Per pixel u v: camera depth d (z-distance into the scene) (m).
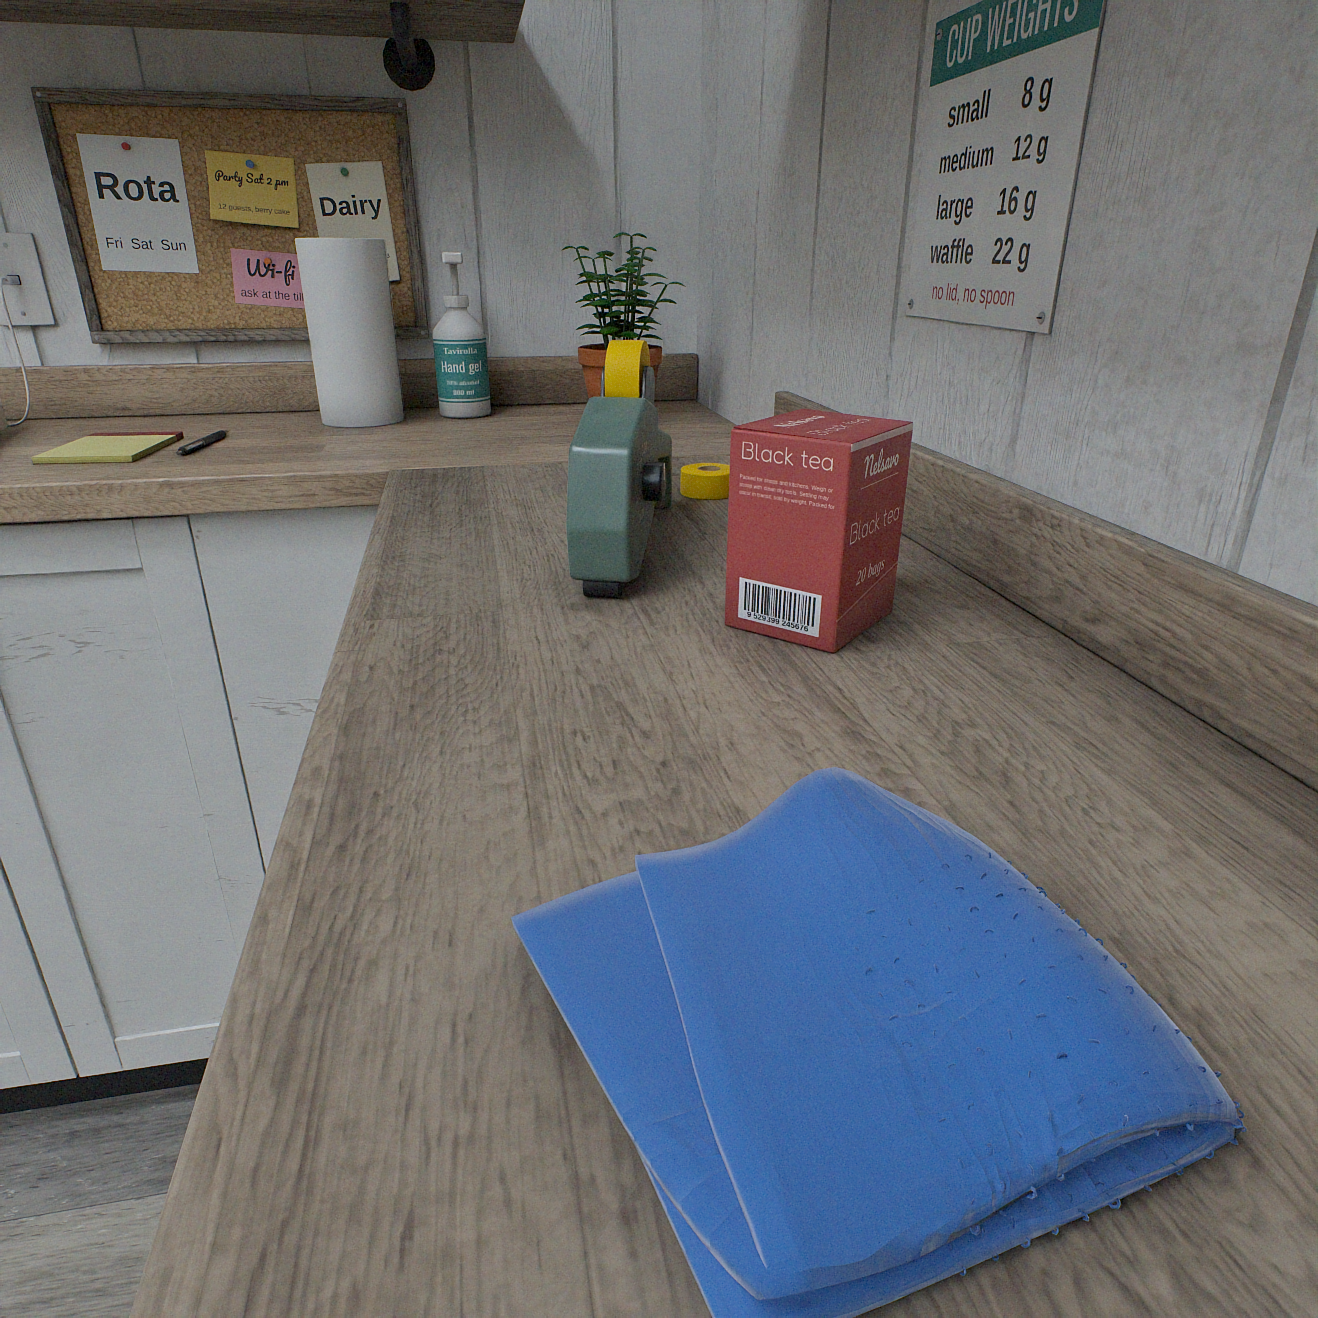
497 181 1.281
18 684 1.016
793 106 0.952
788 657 0.518
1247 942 0.303
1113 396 0.516
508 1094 0.248
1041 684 0.485
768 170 1.042
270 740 1.094
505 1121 0.240
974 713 0.454
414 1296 0.200
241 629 1.034
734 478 0.521
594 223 1.328
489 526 0.768
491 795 0.385
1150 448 0.491
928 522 0.699
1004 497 0.596
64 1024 1.196
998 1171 0.208
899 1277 0.198
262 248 1.246
